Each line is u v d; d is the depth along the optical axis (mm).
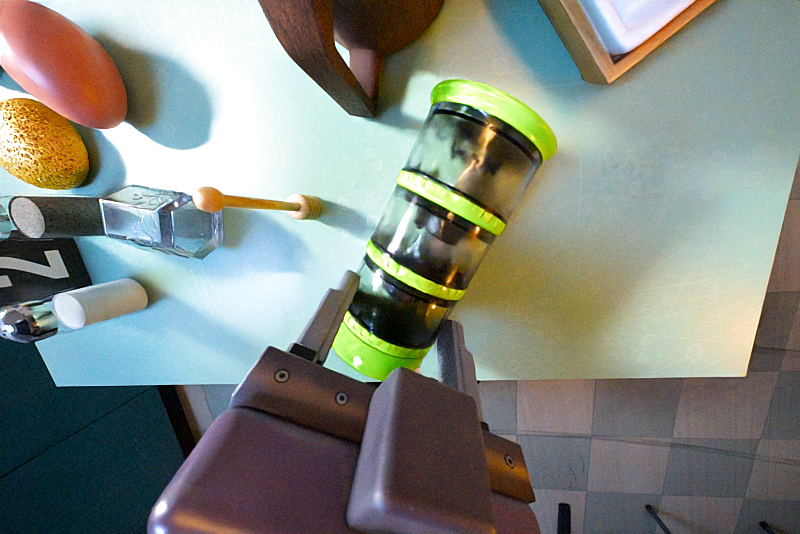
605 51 143
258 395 73
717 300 200
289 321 254
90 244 260
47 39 166
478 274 219
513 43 176
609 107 178
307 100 201
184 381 291
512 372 238
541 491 1178
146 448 1100
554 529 1225
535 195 198
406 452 60
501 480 91
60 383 317
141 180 235
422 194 136
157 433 1145
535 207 200
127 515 1021
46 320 195
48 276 246
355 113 186
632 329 214
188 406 1320
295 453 67
